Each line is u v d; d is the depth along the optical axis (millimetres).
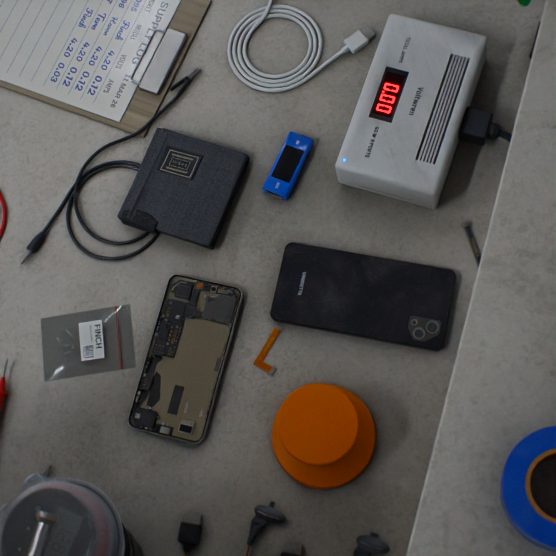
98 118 1183
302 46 1181
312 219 1117
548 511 550
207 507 1040
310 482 1026
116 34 1211
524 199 603
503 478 540
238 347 1085
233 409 1066
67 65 1207
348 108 1151
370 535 1011
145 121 1174
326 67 1169
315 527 1021
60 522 855
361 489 1026
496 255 595
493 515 552
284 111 1160
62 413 1087
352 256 1090
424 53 1113
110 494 1056
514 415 567
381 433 1040
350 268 1086
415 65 1110
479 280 592
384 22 1177
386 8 1182
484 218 1094
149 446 1065
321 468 1028
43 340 1113
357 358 1066
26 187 1171
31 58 1216
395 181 1074
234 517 1033
